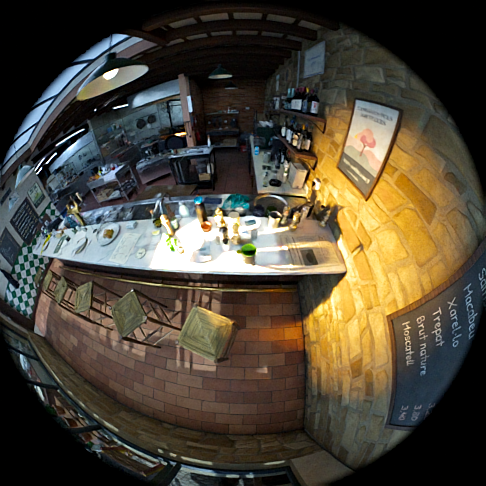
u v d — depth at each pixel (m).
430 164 0.173
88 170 4.652
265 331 1.534
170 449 0.357
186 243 1.003
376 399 0.276
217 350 0.850
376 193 0.566
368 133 0.470
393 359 0.312
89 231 1.135
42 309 1.215
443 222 0.178
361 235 0.728
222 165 4.015
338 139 0.793
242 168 3.855
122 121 3.522
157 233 1.050
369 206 0.639
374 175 0.536
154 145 3.636
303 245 0.978
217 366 1.304
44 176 3.115
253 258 0.832
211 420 0.895
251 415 0.945
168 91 2.268
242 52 0.865
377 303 0.554
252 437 0.715
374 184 0.547
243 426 0.854
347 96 0.485
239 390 1.140
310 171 1.383
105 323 1.455
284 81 1.467
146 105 3.017
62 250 0.987
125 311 0.973
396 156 0.349
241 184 3.299
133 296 1.047
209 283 1.887
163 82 1.872
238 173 3.657
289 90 1.064
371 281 0.634
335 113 0.712
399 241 0.440
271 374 1.239
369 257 0.664
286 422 0.849
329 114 0.792
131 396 0.925
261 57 1.105
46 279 1.019
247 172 3.694
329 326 1.010
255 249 0.871
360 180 0.663
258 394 1.105
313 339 1.230
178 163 2.618
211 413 0.955
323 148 1.042
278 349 1.405
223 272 0.890
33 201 1.103
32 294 1.115
